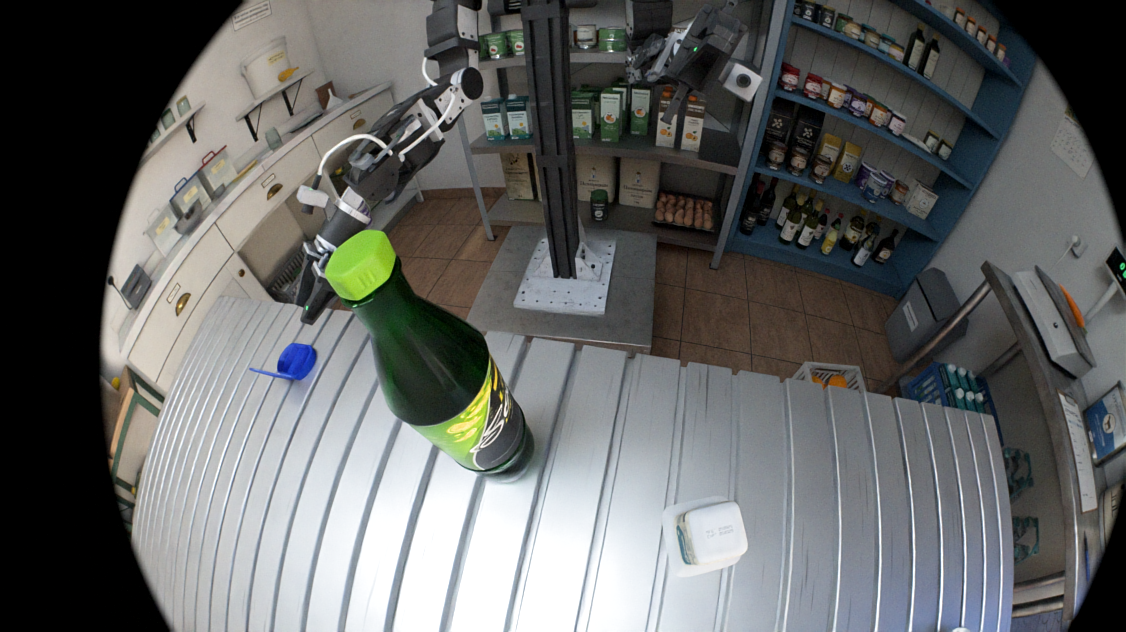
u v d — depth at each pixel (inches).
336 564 8.29
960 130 31.00
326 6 23.70
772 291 58.81
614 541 9.87
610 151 44.90
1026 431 23.15
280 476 9.64
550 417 12.07
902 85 31.07
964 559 8.26
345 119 39.81
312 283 12.58
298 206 47.89
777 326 54.33
